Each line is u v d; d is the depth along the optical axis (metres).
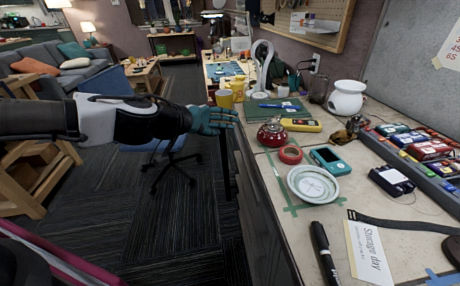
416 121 0.574
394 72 0.621
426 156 0.395
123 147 1.274
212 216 1.320
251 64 1.738
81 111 0.248
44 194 1.419
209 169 1.698
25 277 0.062
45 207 1.443
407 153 0.420
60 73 2.991
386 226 0.313
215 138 2.088
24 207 1.275
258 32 2.006
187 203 1.416
